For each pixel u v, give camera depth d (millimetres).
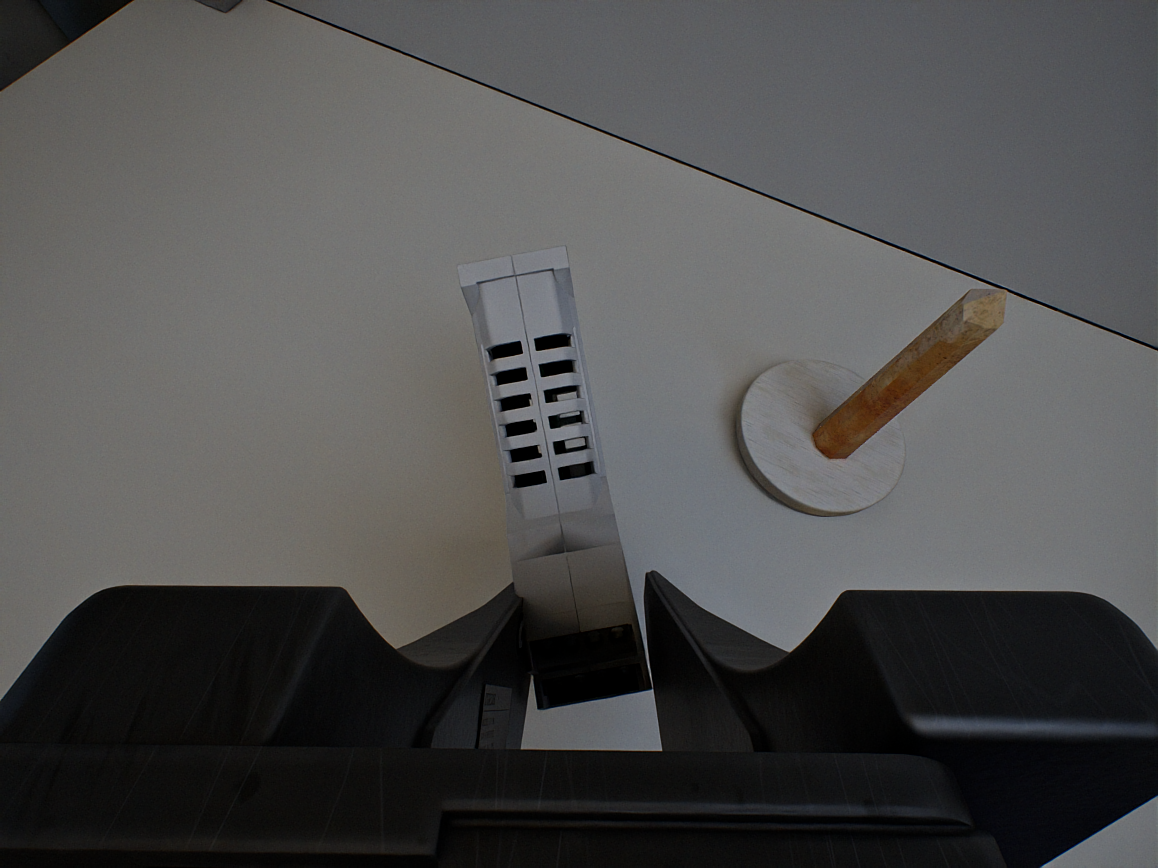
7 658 229
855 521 284
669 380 308
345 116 370
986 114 286
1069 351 340
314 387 289
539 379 125
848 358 324
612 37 332
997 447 308
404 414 287
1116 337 347
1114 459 311
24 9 858
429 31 378
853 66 293
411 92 384
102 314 296
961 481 298
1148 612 277
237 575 249
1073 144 281
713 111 342
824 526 281
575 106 378
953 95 285
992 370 329
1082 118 271
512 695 115
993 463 304
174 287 306
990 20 256
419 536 263
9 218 316
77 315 295
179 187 335
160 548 251
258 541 256
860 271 352
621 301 327
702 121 350
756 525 278
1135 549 290
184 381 285
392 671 54
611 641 125
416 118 375
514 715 119
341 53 395
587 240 344
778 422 282
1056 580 280
